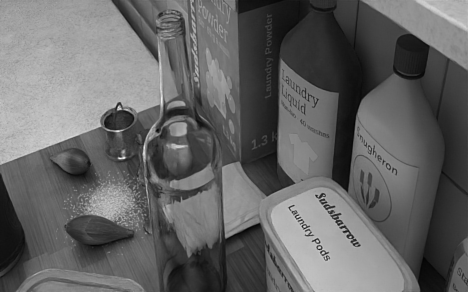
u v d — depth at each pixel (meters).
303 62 0.676
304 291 0.531
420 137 0.558
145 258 0.727
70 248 0.743
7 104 1.104
